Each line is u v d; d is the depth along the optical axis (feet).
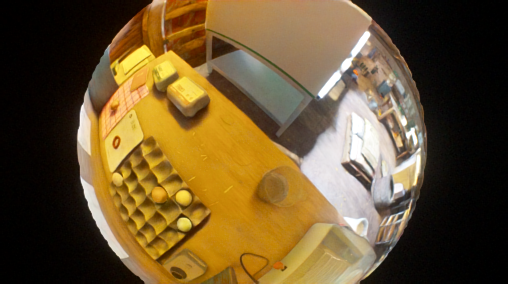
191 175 1.166
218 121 1.421
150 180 1.020
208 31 3.226
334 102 6.340
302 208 1.255
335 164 4.853
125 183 0.856
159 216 0.918
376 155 4.099
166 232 0.865
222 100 1.531
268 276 0.817
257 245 1.039
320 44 1.648
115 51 0.973
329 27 1.238
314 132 5.174
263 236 1.085
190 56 4.333
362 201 4.512
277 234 1.113
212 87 1.578
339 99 6.621
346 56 1.447
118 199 0.799
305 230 1.168
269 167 1.350
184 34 2.930
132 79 1.355
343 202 4.312
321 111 5.755
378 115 7.999
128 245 0.463
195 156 1.238
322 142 5.088
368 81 10.891
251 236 1.067
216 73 5.317
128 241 0.524
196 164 1.214
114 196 0.747
